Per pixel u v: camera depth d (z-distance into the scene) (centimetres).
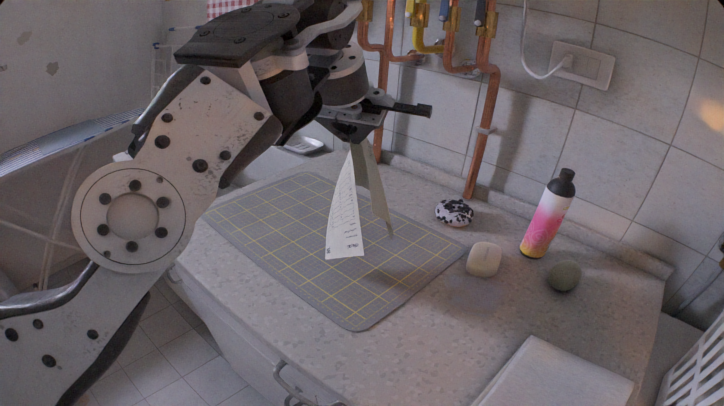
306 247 65.5
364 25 66.0
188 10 123.8
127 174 13.8
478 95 71.4
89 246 12.5
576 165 64.5
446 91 75.6
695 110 42.4
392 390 41.6
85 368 11.8
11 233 128.9
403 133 89.4
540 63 58.9
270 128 18.2
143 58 148.6
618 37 45.9
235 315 51.9
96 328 12.6
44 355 10.6
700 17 32.5
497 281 59.7
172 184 15.0
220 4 92.9
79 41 116.9
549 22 52.9
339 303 54.4
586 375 39.1
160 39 149.4
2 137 108.1
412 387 42.0
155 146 14.6
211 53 16.9
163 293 157.8
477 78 69.3
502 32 60.1
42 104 118.6
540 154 68.9
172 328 140.5
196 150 15.8
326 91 31.1
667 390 37.0
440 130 82.1
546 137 66.2
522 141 70.2
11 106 105.4
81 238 12.3
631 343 45.7
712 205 46.7
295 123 24.7
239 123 17.1
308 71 27.2
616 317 51.1
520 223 75.0
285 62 19.9
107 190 13.2
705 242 50.1
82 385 11.4
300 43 19.2
